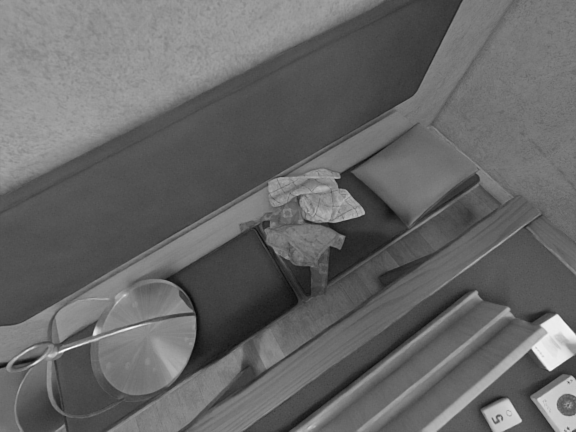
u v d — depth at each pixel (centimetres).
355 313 35.5
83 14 28.0
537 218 38.5
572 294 34.2
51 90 32.0
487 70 92.1
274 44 44.1
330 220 67.7
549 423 29.2
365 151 84.8
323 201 70.6
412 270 37.3
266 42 43.0
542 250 36.8
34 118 33.4
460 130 115.5
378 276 108.3
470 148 115.9
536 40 75.7
